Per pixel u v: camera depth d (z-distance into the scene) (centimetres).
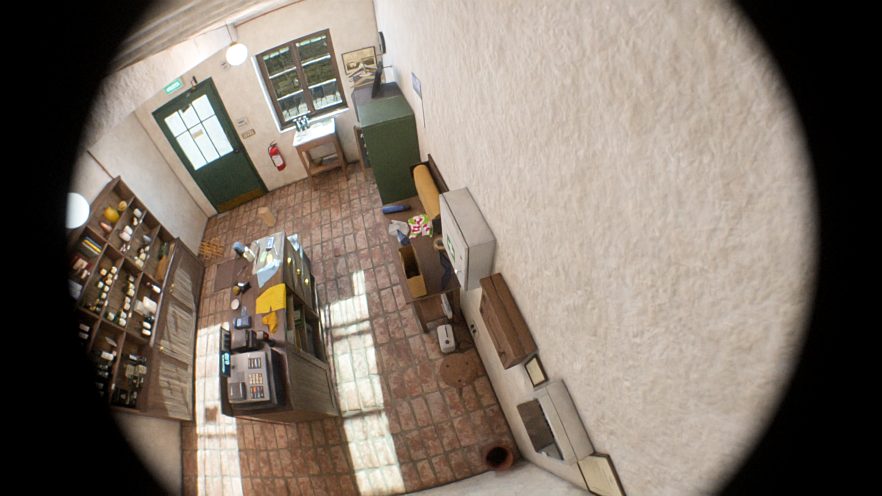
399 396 225.9
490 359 202.8
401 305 283.1
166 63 102.3
